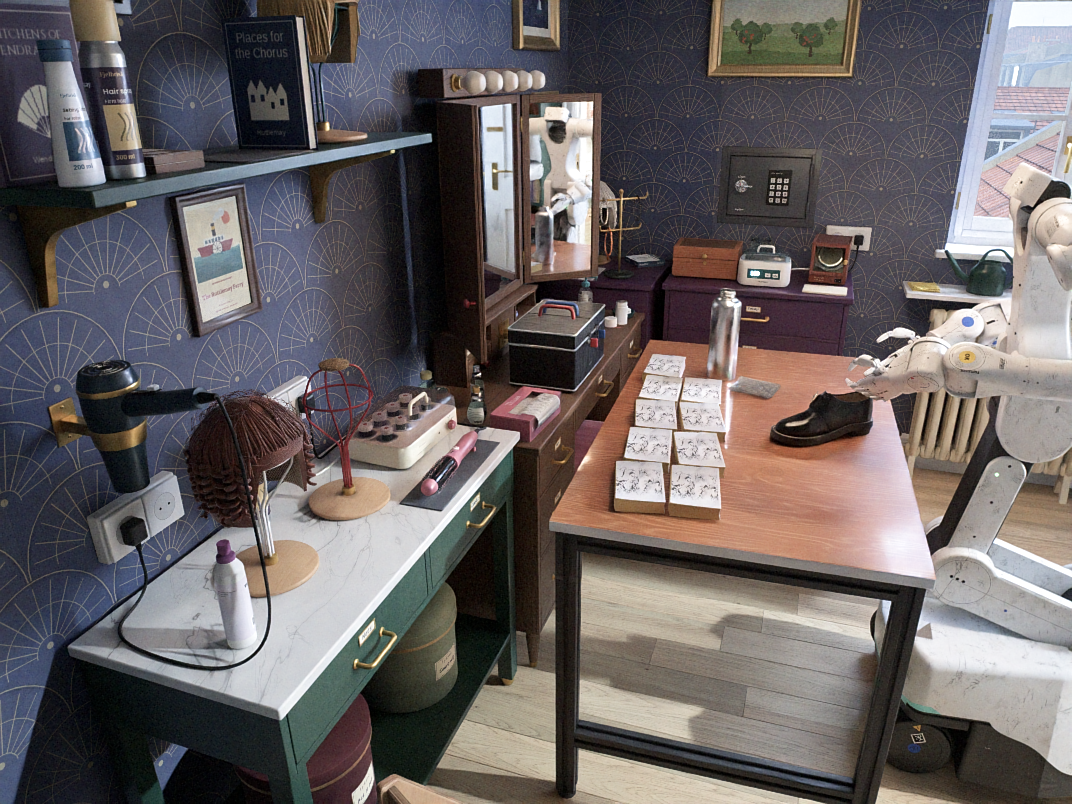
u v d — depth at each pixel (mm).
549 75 3145
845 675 2293
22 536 1177
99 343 1271
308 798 1264
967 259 3091
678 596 2652
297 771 1217
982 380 1519
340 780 1514
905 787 1925
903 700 1890
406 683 1876
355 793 1559
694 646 2420
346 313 1959
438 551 1634
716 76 3145
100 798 1379
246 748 1208
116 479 1192
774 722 2131
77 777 1325
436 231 2372
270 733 1172
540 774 1981
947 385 1602
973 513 1844
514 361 2373
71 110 931
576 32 3286
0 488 1134
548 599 2310
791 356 2500
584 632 2487
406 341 2277
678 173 3366
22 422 1156
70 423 1204
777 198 3253
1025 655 1814
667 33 3172
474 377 2224
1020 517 3085
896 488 1710
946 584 1896
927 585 1412
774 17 3014
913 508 1632
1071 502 3185
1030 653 1819
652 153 3370
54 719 1268
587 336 2392
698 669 2326
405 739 1836
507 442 1934
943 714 1832
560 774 1887
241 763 1228
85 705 1326
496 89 2204
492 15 2559
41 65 989
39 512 1201
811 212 3243
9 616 1171
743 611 2574
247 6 1493
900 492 1694
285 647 1249
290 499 1684
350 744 1534
